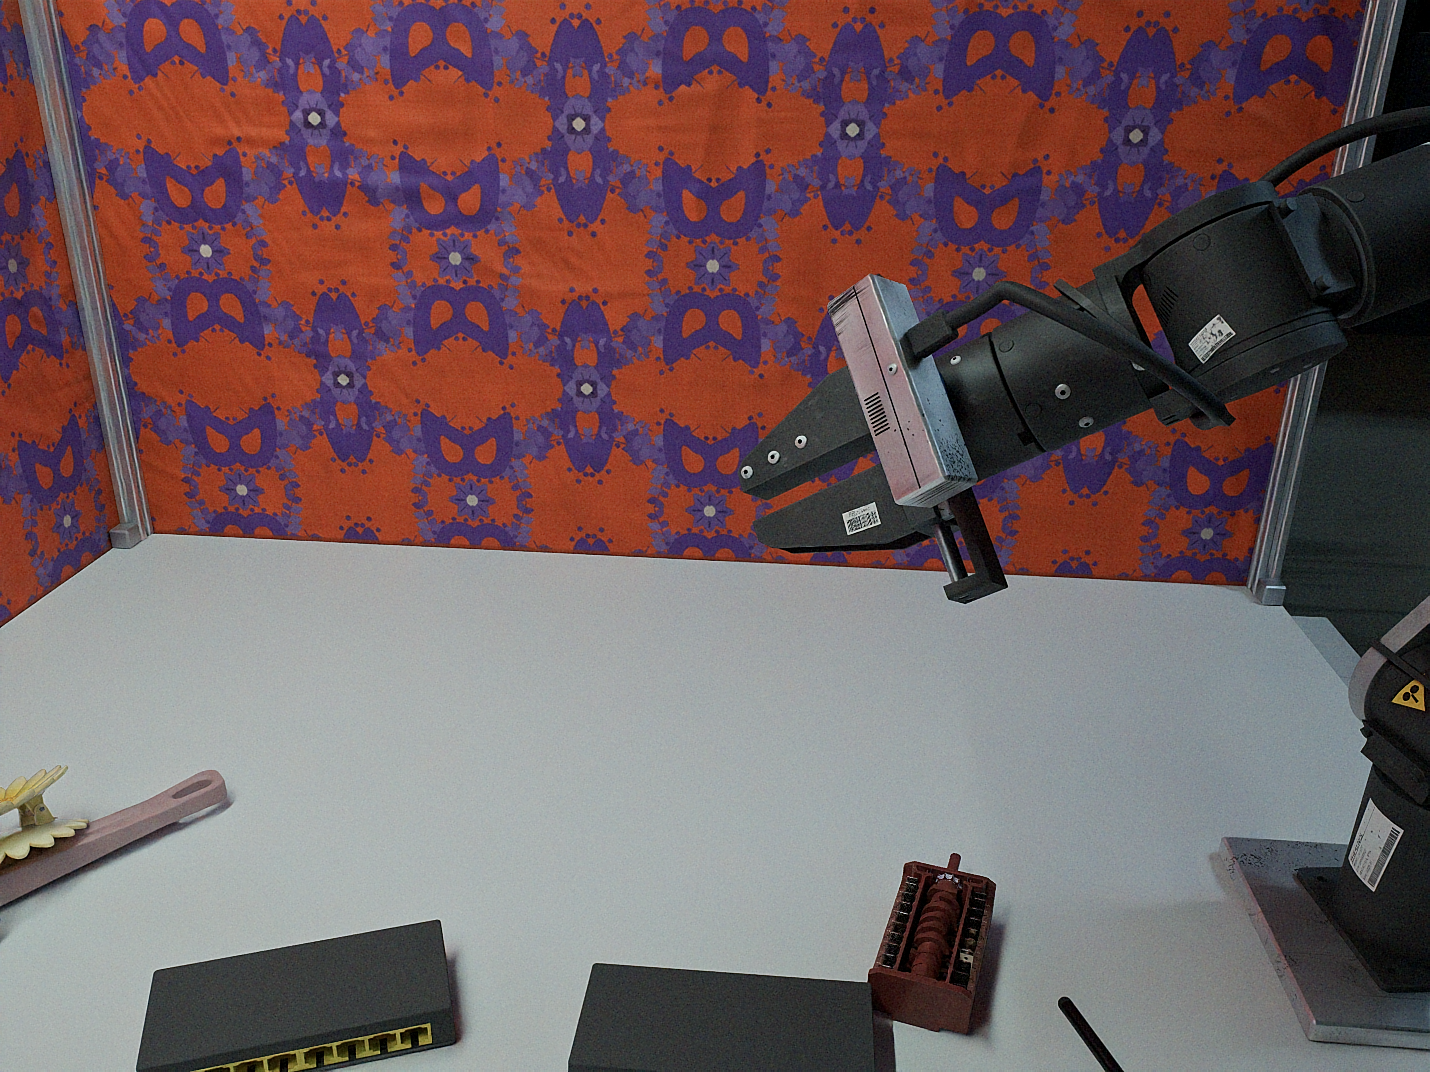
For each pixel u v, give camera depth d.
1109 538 1.038
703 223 0.964
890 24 0.895
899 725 0.823
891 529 0.518
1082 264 0.951
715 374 1.012
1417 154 0.456
